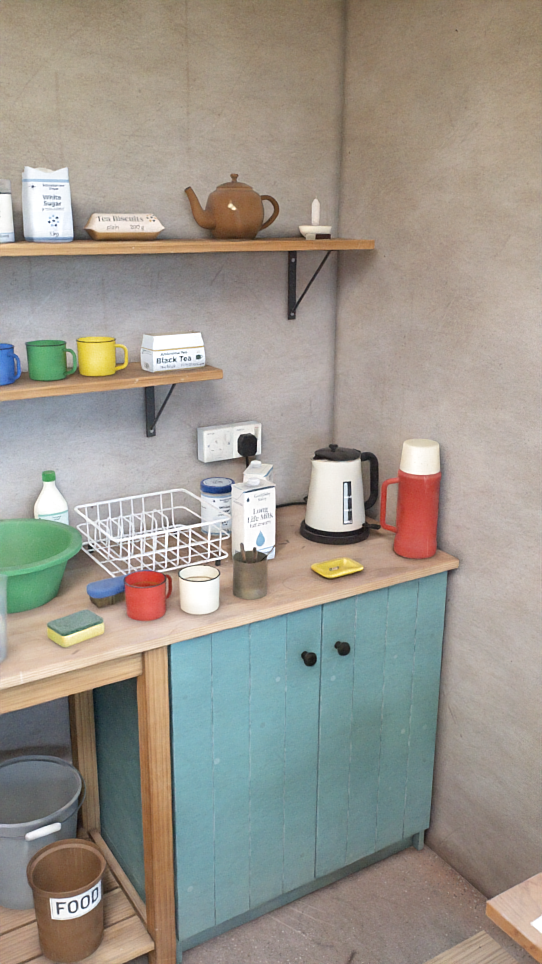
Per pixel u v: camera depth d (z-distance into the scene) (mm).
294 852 2149
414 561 2130
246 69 2131
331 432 2548
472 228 1971
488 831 2227
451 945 2126
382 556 2160
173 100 2056
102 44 1939
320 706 2071
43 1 1854
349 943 2128
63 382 1901
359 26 2192
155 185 2085
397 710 2215
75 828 2111
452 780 2320
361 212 2290
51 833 2014
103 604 1866
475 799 2252
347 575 2046
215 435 2296
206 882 2020
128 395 2185
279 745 2032
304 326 2407
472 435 2066
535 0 1739
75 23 1899
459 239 2009
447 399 2120
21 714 2251
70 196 1859
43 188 1817
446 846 2382
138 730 2038
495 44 1839
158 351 2011
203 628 1797
